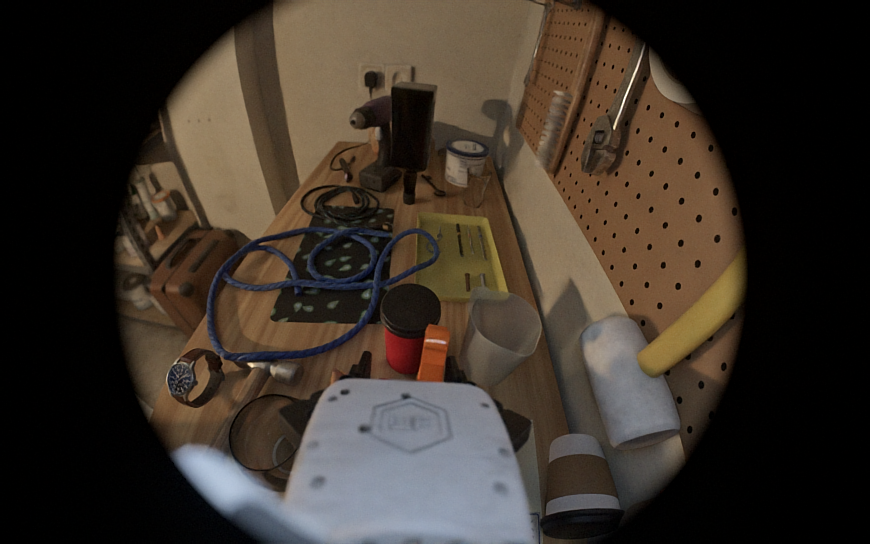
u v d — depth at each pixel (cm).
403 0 68.2
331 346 39.4
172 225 110.4
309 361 38.4
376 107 59.1
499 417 14.1
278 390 35.0
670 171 21.6
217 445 27.2
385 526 6.7
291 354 36.3
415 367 36.2
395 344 32.4
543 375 40.4
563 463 27.1
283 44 75.9
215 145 87.9
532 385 39.1
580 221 36.7
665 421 16.4
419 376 19.6
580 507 22.3
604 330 22.6
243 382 35.0
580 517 21.4
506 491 9.5
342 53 78.6
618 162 29.1
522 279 54.8
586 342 23.7
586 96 36.0
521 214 67.1
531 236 59.6
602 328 22.8
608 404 19.6
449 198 74.8
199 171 94.9
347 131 96.3
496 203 75.4
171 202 110.3
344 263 52.9
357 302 46.5
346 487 8.9
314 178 76.0
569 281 42.4
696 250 18.8
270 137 97.0
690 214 19.5
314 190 70.8
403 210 68.4
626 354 20.4
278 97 87.8
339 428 11.9
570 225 43.5
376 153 78.4
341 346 40.7
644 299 24.1
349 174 71.9
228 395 33.5
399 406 14.0
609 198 30.6
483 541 6.9
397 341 31.7
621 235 28.2
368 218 64.2
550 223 50.9
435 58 79.3
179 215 115.8
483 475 10.0
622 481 25.0
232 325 40.9
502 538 7.6
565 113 38.0
